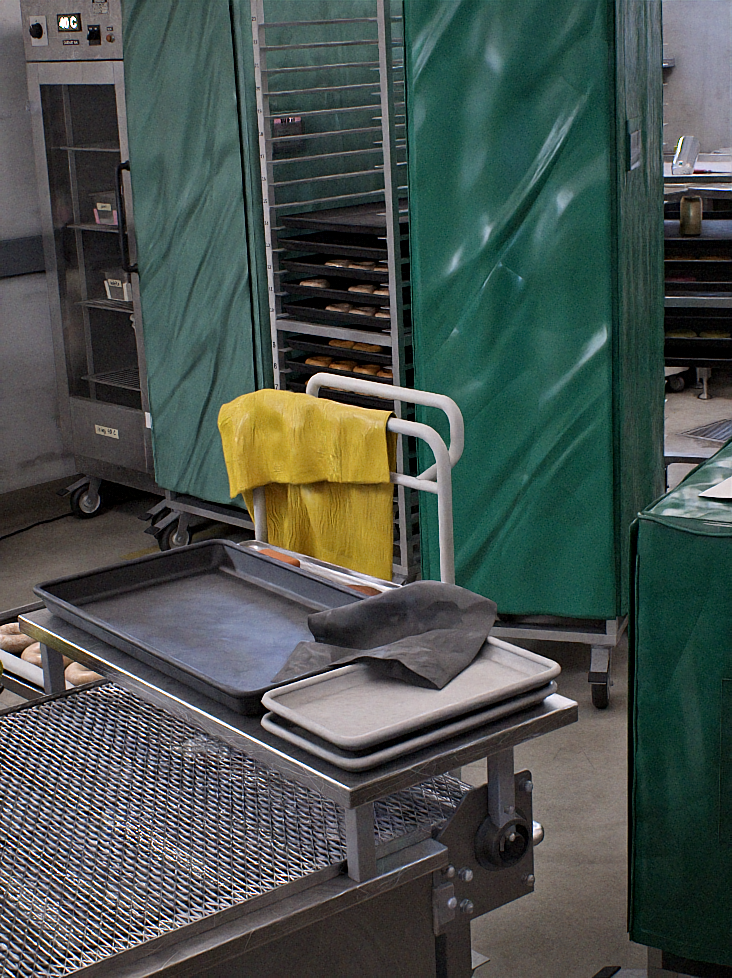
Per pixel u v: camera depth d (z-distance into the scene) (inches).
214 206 195.34
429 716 64.16
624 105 151.74
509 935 125.40
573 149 150.61
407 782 63.53
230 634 77.58
